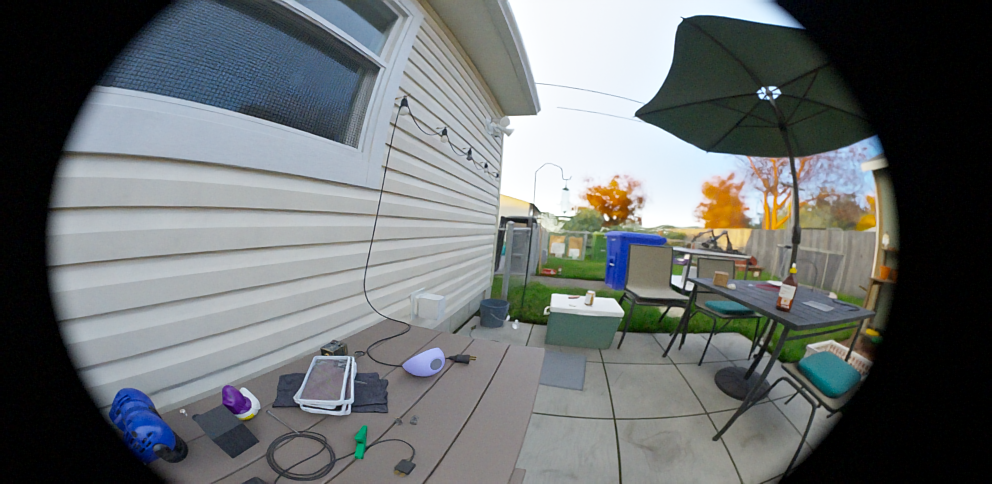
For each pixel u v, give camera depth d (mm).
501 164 2511
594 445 584
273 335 481
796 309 398
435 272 1406
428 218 1253
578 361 1328
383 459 214
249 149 374
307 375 342
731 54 344
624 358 1322
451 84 1213
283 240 522
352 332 783
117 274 123
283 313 521
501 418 347
